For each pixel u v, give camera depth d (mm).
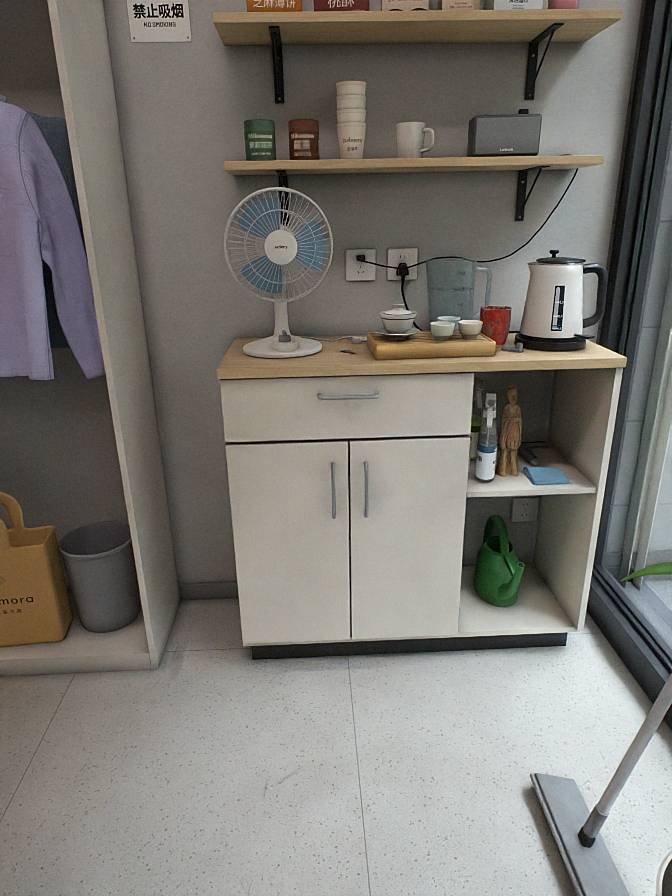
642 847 1276
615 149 1687
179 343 1826
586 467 1694
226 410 1507
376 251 1756
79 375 1847
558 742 1533
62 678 1781
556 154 1685
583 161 1510
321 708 1654
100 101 1463
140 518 1681
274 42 1458
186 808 1381
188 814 1367
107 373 1487
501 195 1717
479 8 1454
